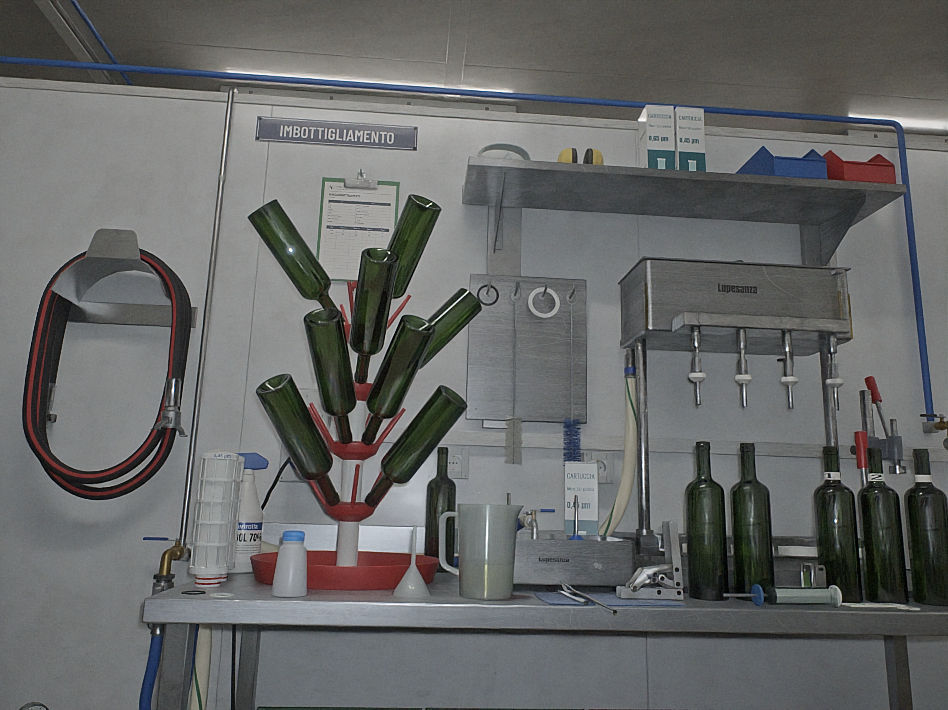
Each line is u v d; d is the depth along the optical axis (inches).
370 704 72.58
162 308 78.59
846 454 81.15
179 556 71.52
